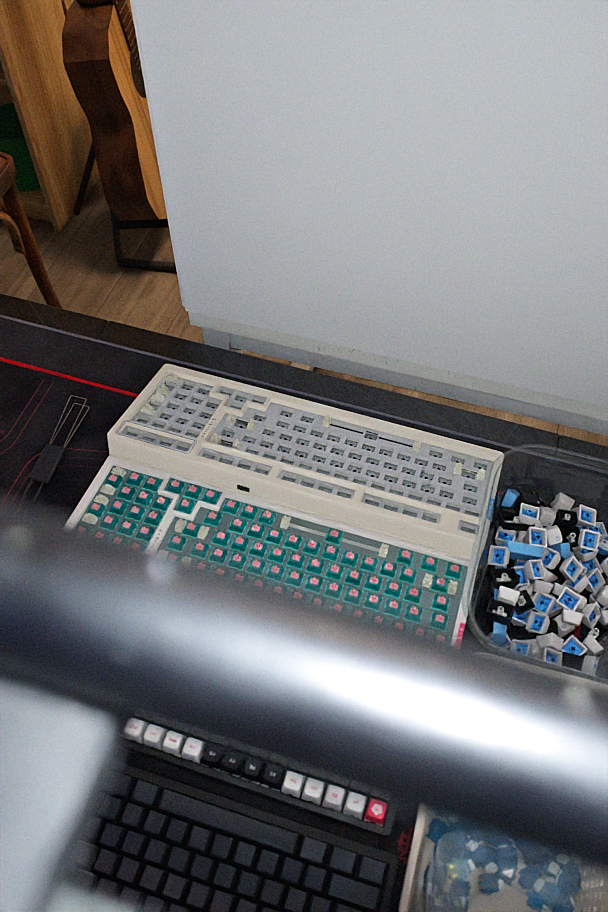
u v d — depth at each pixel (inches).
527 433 35.29
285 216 32.39
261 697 3.65
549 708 3.56
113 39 66.04
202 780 26.98
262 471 32.01
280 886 24.02
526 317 32.96
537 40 23.97
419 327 35.24
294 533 31.09
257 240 33.90
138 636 3.76
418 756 3.52
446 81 25.85
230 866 24.33
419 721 3.54
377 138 28.29
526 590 28.92
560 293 31.44
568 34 23.56
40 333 38.30
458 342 35.28
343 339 37.33
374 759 3.57
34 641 3.84
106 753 4.24
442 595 29.32
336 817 25.68
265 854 24.56
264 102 28.44
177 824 25.02
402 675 3.63
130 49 68.90
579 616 28.54
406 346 36.46
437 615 28.73
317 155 29.59
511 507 31.14
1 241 84.64
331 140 28.90
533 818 3.46
